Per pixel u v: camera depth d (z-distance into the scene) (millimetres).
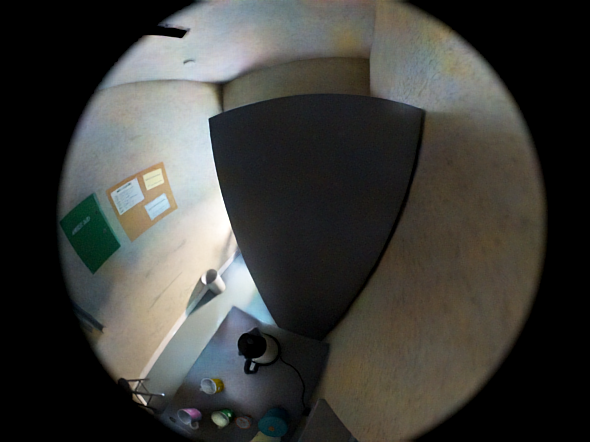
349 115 171
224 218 1809
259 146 248
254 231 395
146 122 504
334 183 244
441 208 110
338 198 257
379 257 322
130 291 562
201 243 1474
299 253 380
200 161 1226
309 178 255
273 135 228
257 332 471
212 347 468
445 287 79
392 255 241
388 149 178
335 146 207
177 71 415
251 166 280
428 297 99
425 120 129
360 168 213
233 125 235
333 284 412
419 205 166
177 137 863
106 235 349
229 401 239
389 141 171
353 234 289
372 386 96
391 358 105
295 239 355
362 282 365
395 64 174
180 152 958
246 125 229
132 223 629
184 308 1193
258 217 357
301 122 200
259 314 1423
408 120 139
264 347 384
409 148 163
